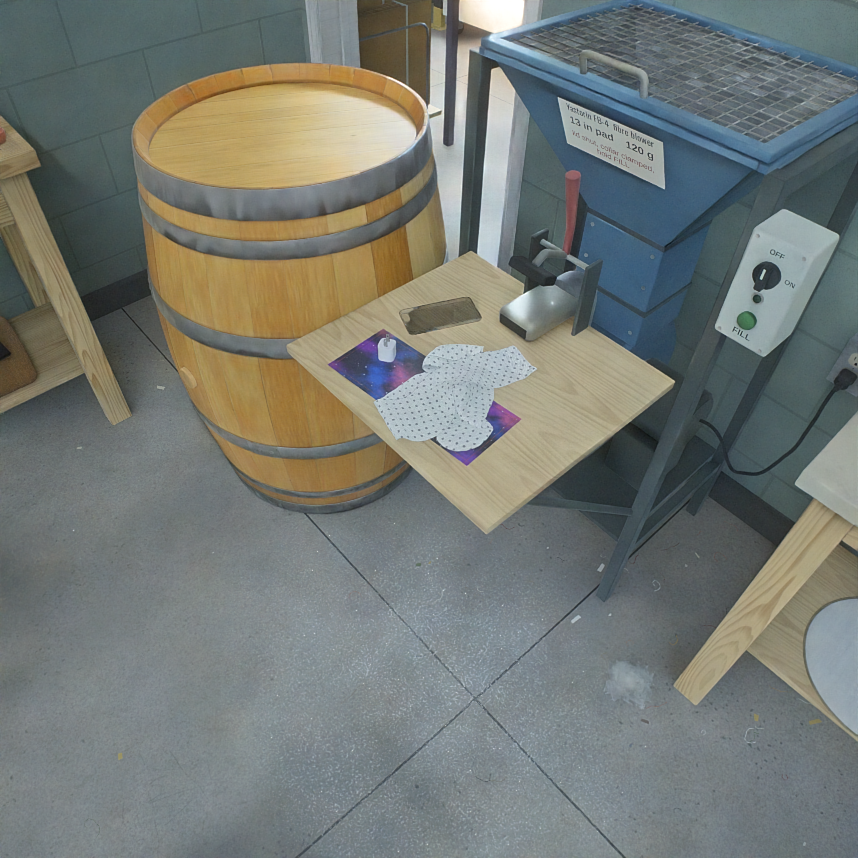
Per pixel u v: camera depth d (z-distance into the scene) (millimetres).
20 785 1360
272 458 1600
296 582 1695
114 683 1513
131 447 1979
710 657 1366
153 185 1199
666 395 1417
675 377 1439
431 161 1345
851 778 1390
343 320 1226
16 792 1351
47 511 1823
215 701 1492
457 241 2716
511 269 2078
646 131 971
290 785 1379
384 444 1647
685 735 1455
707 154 914
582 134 1083
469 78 1151
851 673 1291
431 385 1102
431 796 1370
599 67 1242
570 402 1097
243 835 1314
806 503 1656
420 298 1272
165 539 1771
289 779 1387
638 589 1694
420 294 1280
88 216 2151
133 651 1565
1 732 1431
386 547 1767
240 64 2197
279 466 1628
